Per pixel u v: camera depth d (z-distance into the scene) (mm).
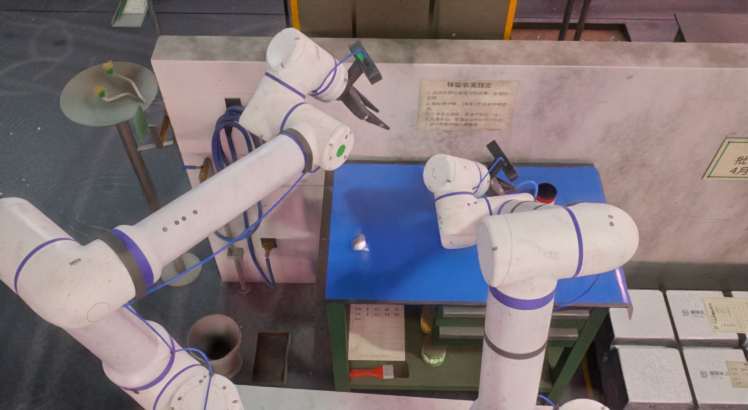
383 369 2438
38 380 2638
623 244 1099
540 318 1171
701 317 2469
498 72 1981
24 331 2768
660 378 2322
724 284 2868
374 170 2216
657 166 2291
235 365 2662
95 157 3362
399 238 2047
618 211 1125
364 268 1980
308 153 1336
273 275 2869
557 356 2490
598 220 1101
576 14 4099
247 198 1241
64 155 3370
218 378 1536
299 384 2632
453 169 1667
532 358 1232
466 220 1660
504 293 1148
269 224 2585
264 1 4167
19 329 2774
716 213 2487
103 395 2601
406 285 1945
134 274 1070
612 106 2079
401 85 2026
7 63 3798
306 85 1428
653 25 4035
